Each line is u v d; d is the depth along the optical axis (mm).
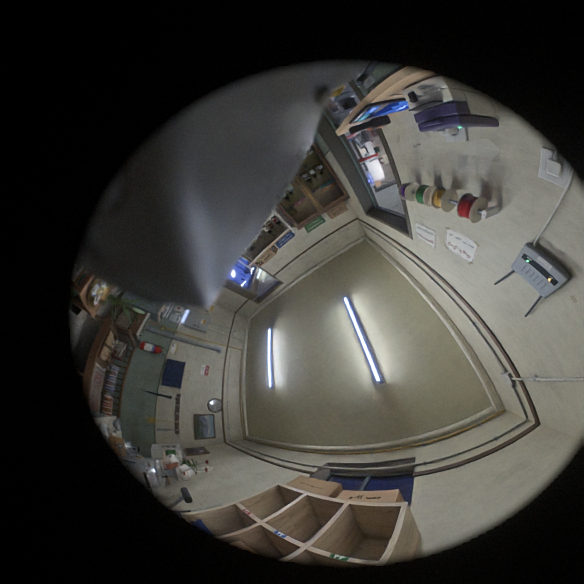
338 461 741
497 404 538
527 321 281
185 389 1165
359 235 2218
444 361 958
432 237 650
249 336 2841
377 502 169
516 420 319
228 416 1509
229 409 1620
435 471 332
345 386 1285
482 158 116
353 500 198
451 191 277
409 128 176
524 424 247
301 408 1383
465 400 727
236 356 2388
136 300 498
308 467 676
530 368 286
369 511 138
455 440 524
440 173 281
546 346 201
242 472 492
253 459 768
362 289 1757
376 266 1823
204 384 1499
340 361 1447
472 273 511
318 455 901
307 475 555
